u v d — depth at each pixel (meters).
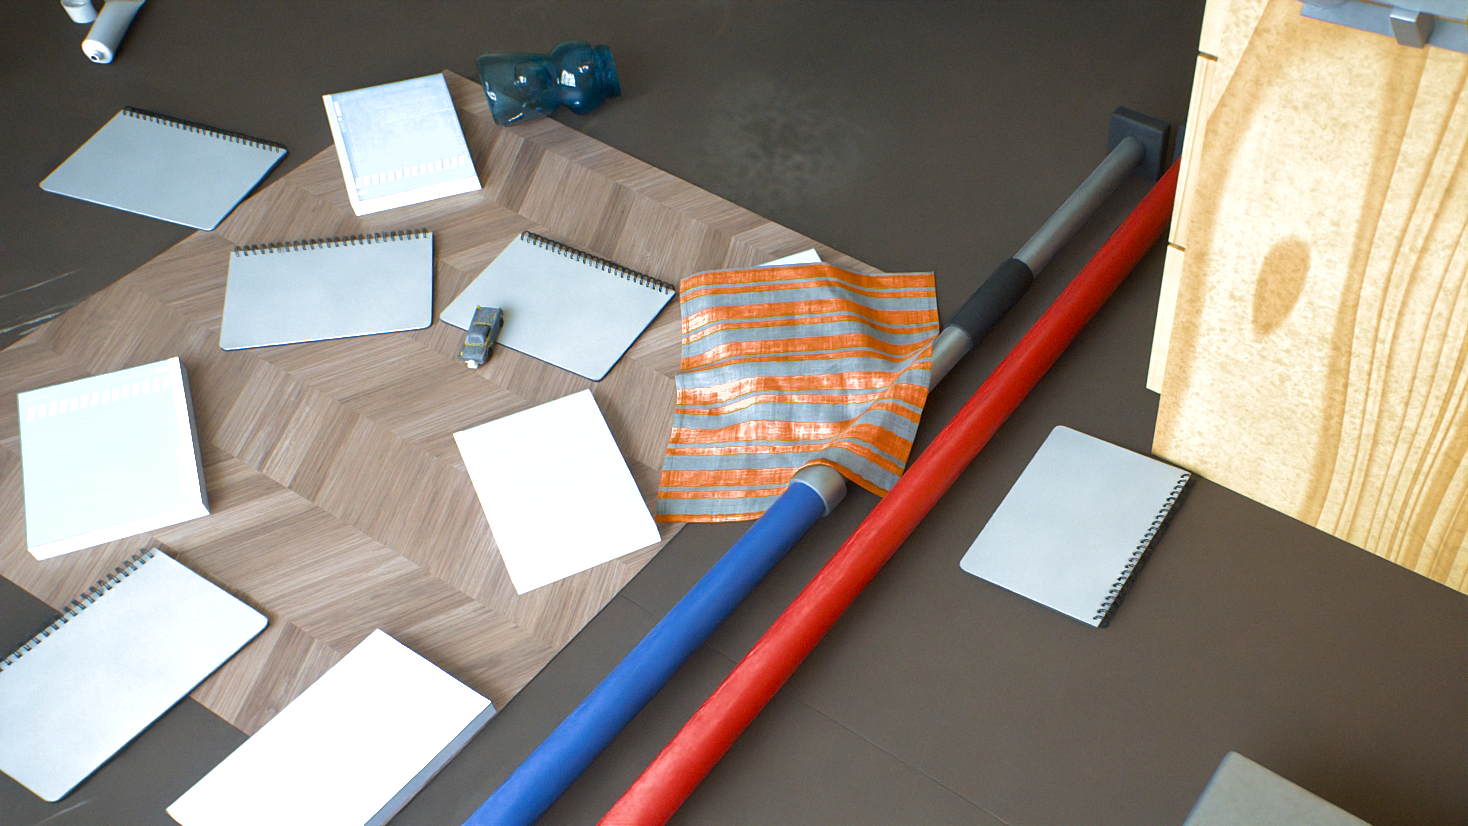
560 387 1.470
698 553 1.335
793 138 1.718
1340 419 1.220
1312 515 1.325
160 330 1.528
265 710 1.240
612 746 1.209
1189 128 1.111
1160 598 1.289
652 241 1.607
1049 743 1.200
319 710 1.217
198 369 1.493
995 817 1.159
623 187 1.665
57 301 1.558
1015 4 1.875
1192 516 1.347
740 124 1.737
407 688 1.228
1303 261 1.126
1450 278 1.062
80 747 1.219
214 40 1.843
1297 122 1.044
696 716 1.165
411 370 1.488
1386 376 1.159
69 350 1.511
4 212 1.644
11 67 1.804
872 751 1.199
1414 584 1.292
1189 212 1.167
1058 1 1.876
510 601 1.304
